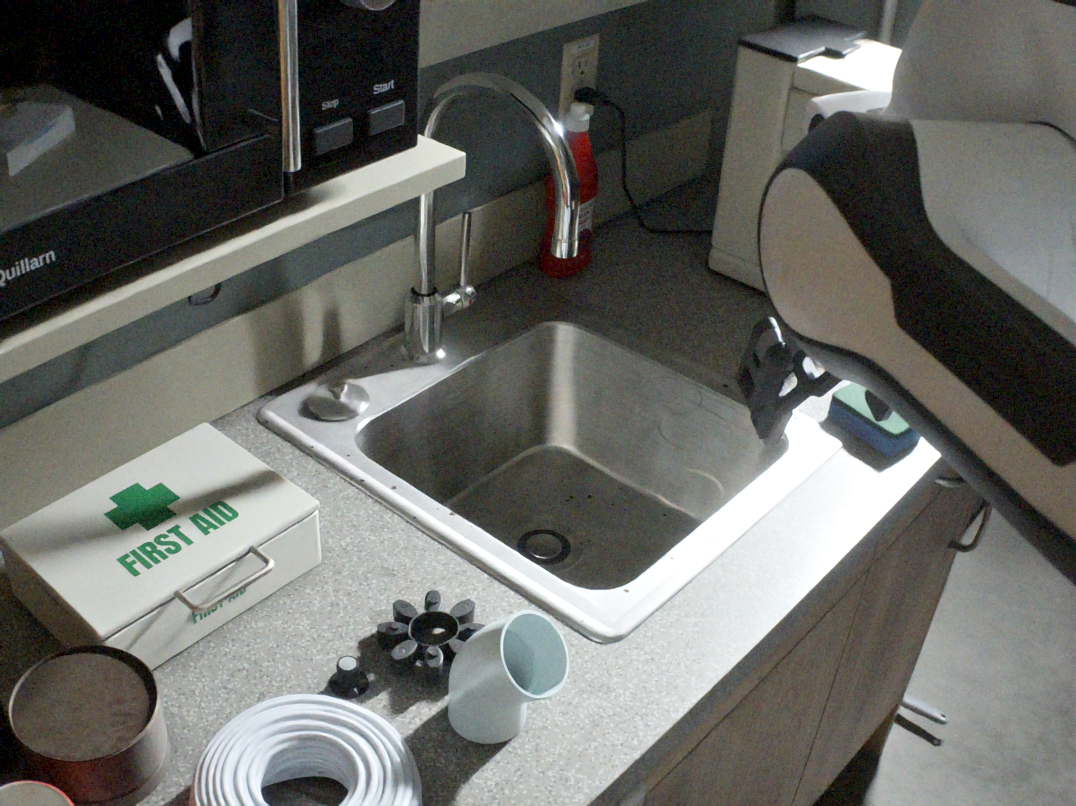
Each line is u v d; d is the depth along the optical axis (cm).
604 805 95.0
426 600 106.0
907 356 39.4
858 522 121.2
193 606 97.0
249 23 64.9
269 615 106.5
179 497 107.3
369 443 131.9
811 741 161.1
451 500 147.1
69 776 84.5
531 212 156.8
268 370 132.1
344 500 119.8
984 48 45.9
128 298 66.4
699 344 146.6
